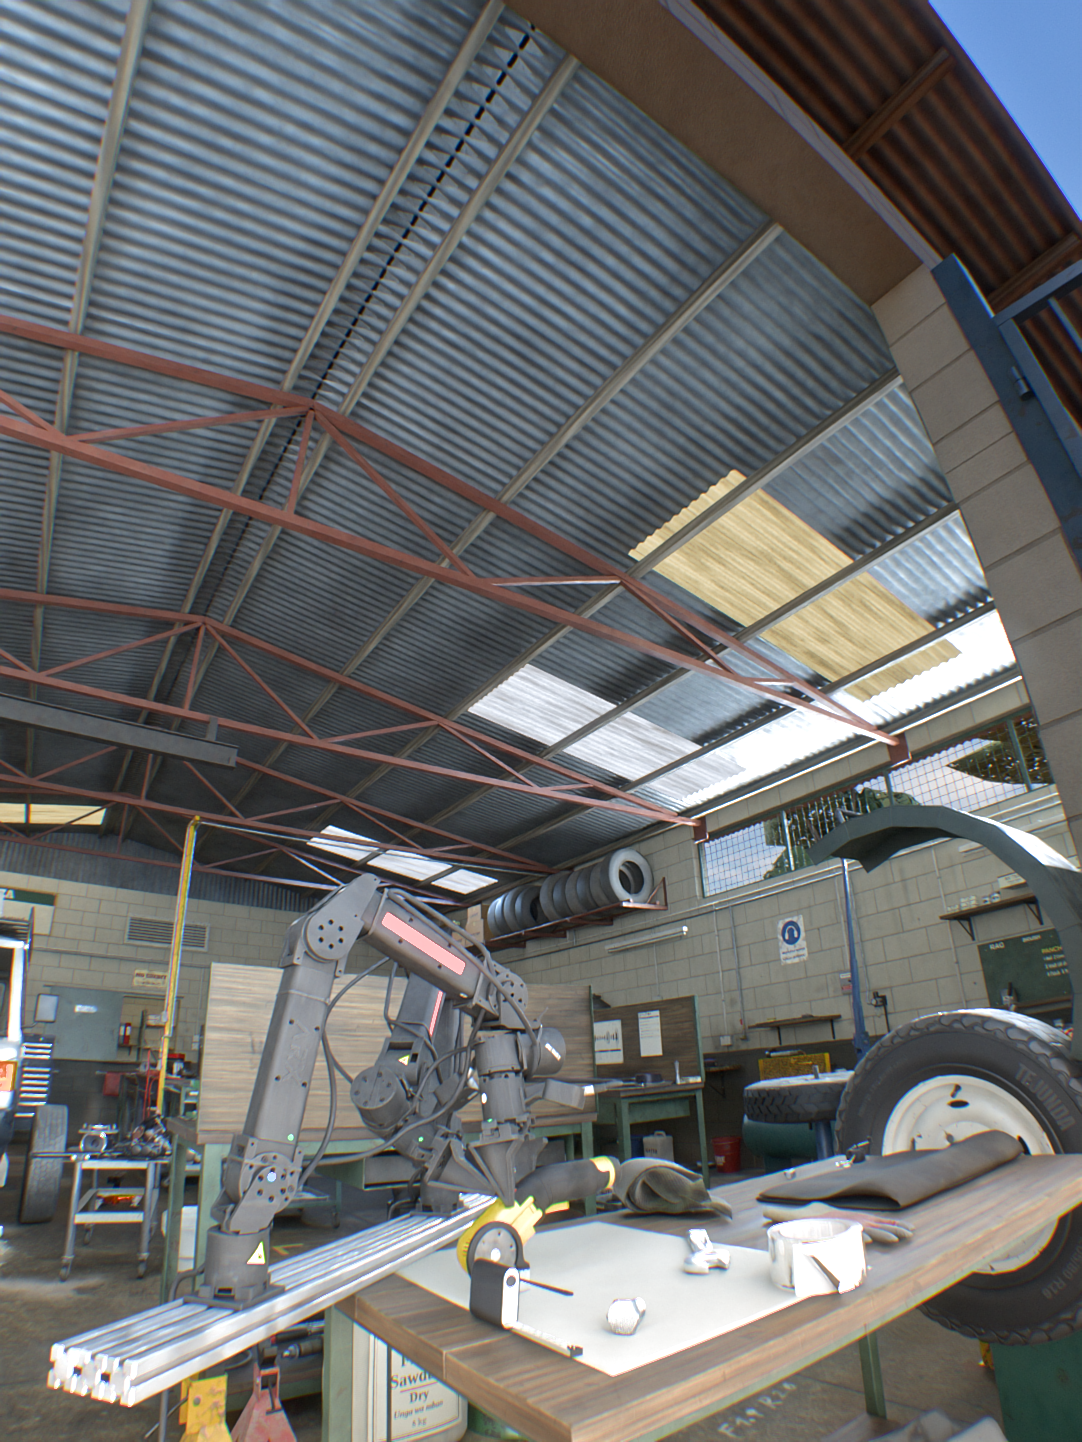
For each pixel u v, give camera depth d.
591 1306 0.679
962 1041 1.583
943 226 2.687
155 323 3.072
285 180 2.613
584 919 8.139
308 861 10.150
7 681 5.669
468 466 4.071
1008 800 5.104
